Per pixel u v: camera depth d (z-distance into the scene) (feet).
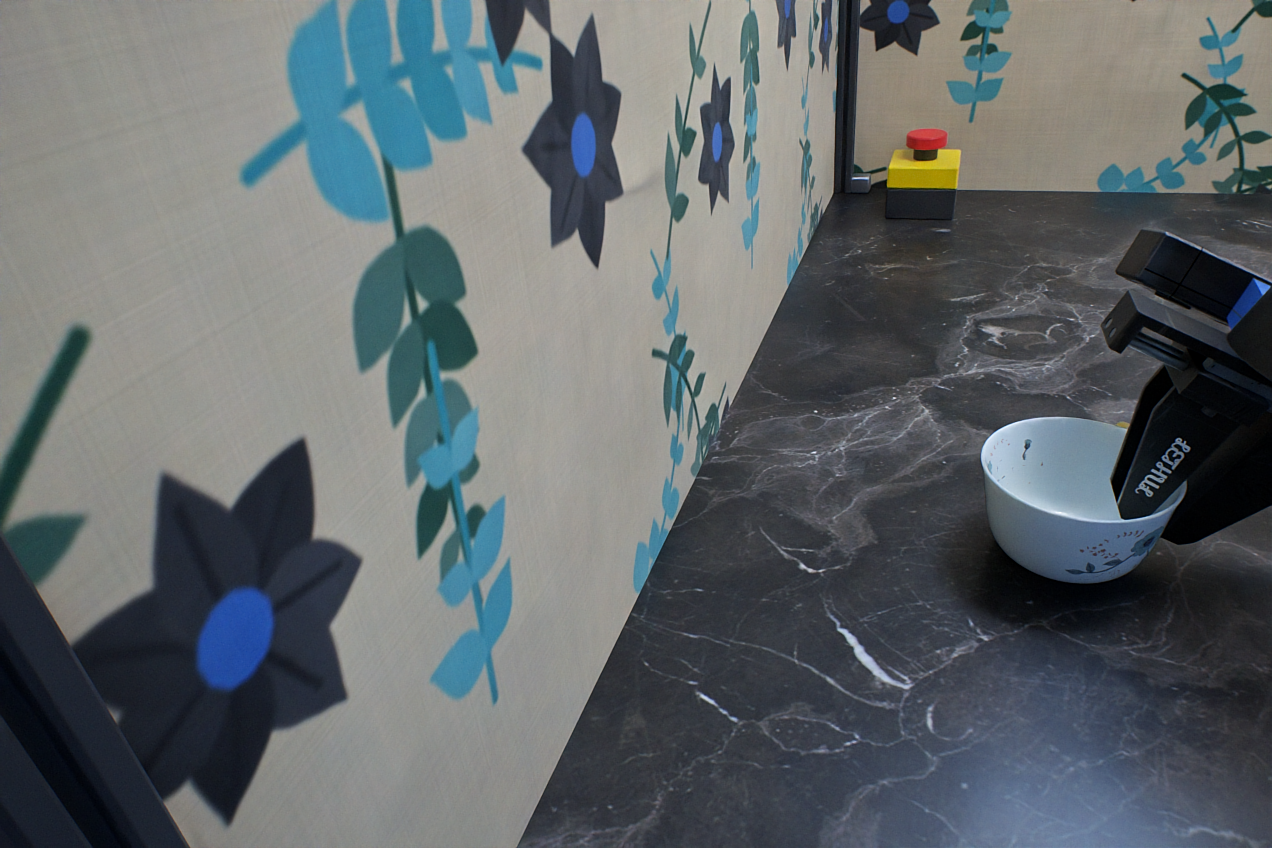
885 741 1.217
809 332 2.315
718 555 1.583
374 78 0.706
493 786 1.047
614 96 1.184
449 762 0.939
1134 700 1.240
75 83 0.472
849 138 3.169
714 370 1.855
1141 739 1.185
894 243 2.804
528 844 1.131
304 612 0.692
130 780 0.474
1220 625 1.343
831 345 2.242
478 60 0.851
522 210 0.968
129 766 0.472
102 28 0.483
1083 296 2.359
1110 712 1.226
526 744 1.126
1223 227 2.684
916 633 1.382
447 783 0.939
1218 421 1.296
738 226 1.927
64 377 0.483
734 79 1.768
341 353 0.702
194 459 0.573
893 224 2.952
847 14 2.974
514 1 0.905
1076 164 3.032
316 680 0.714
